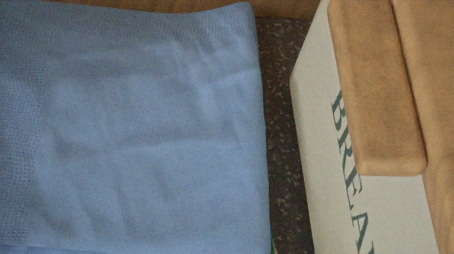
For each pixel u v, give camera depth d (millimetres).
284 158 408
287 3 476
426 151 267
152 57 406
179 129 385
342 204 347
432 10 289
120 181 368
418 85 275
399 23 289
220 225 363
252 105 391
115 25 419
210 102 393
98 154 373
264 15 482
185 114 389
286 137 414
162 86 396
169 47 412
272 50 437
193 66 405
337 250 352
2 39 400
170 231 360
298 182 403
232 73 400
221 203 369
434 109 270
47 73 390
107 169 370
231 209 367
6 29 405
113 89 390
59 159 368
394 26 288
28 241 347
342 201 348
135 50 408
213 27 423
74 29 412
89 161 370
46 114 378
